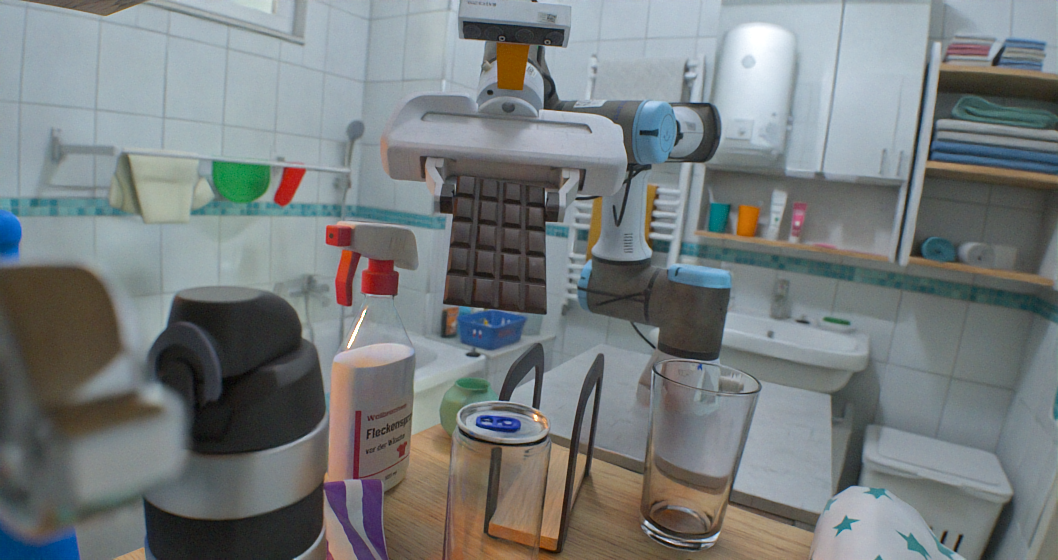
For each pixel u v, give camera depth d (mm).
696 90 1973
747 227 1887
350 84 2212
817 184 1849
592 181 458
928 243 1474
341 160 2247
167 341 181
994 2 1509
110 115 1508
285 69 1960
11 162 1315
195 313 186
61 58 1364
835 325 1774
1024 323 1564
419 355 2122
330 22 2074
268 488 197
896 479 1450
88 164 1484
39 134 1360
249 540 198
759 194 1953
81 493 54
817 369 1538
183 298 188
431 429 661
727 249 2041
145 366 67
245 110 1864
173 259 1752
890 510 411
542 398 798
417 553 434
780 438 736
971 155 1416
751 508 584
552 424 711
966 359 1662
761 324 1877
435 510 496
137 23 1512
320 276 2265
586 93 2200
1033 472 1255
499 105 472
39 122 1354
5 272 61
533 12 441
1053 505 1080
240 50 1802
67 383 58
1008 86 1417
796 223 1827
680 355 787
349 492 424
